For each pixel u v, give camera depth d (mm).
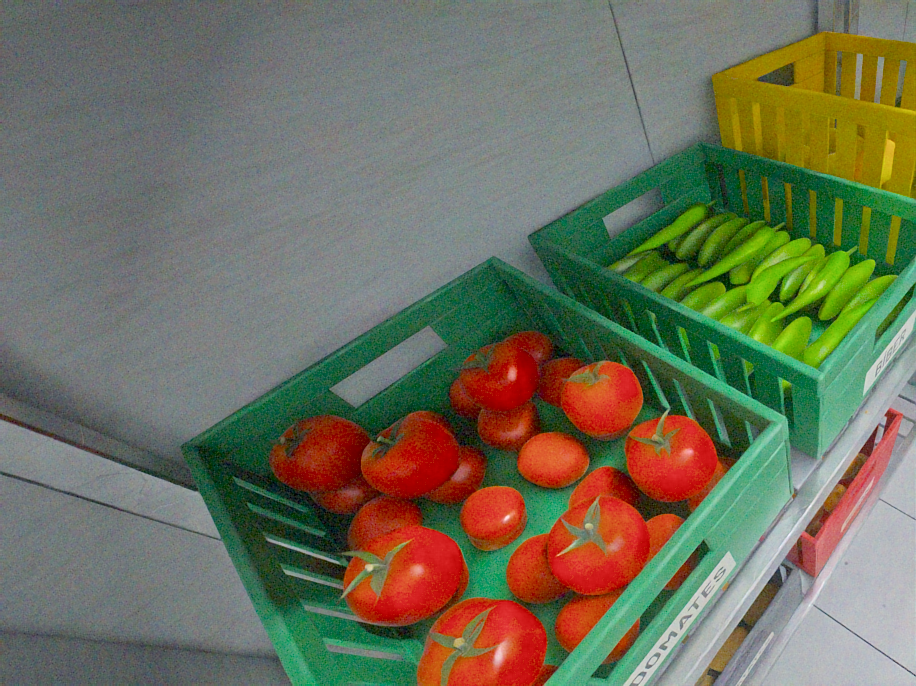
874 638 860
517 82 408
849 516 767
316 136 312
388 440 309
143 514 287
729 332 343
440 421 400
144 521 321
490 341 460
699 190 615
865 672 823
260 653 435
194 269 290
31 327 242
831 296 483
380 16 310
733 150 553
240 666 407
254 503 301
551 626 321
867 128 478
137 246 264
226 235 296
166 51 241
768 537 377
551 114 448
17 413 230
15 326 237
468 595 336
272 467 307
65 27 211
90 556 303
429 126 368
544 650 254
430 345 454
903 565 946
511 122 421
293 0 272
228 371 328
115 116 236
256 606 223
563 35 421
